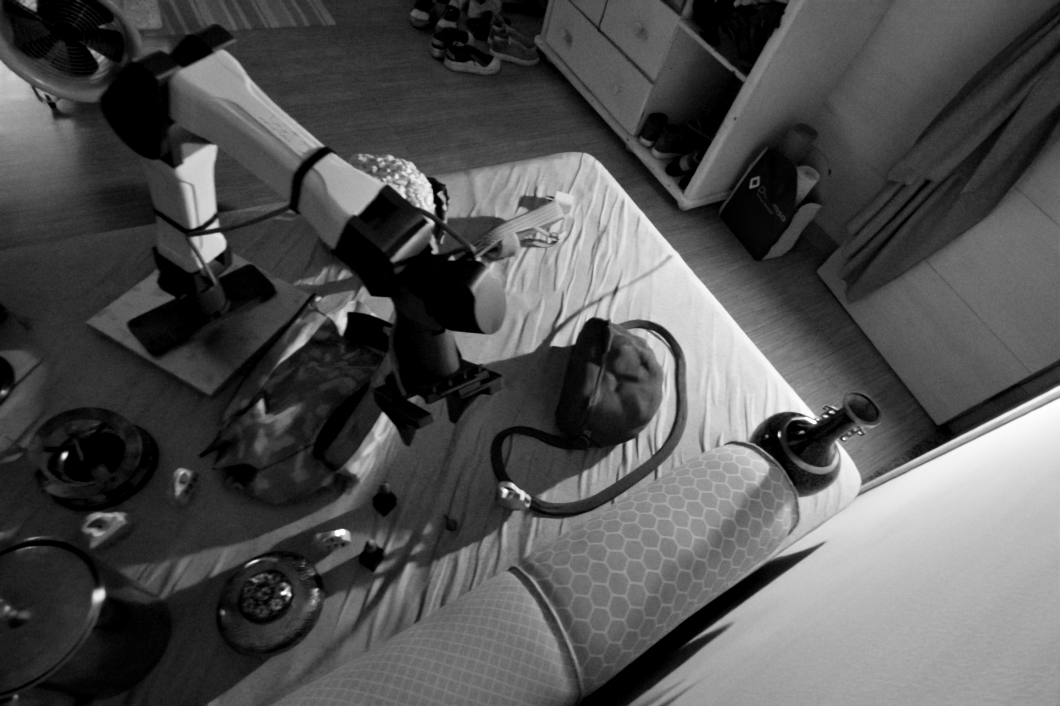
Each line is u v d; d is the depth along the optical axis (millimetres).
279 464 691
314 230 986
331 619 652
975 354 1649
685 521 659
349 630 648
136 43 1705
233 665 608
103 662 487
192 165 564
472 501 767
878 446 1702
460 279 502
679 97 2214
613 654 580
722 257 2065
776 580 830
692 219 2160
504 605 576
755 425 941
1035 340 1504
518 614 567
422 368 578
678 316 1053
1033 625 264
